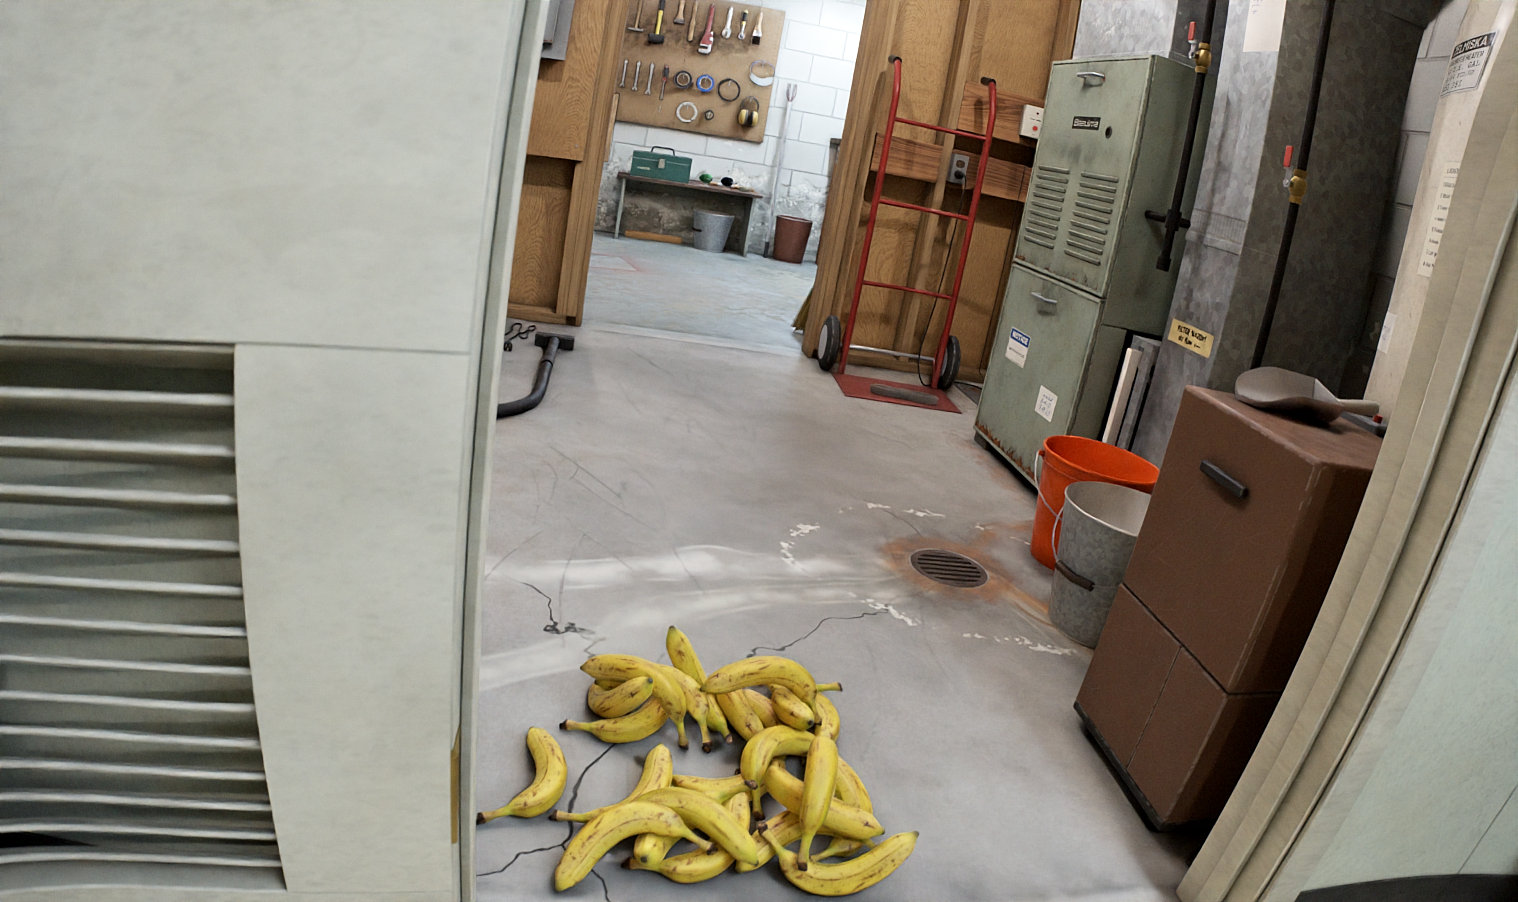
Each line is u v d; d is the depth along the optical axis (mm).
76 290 385
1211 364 1753
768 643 1415
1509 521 670
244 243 413
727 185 5714
